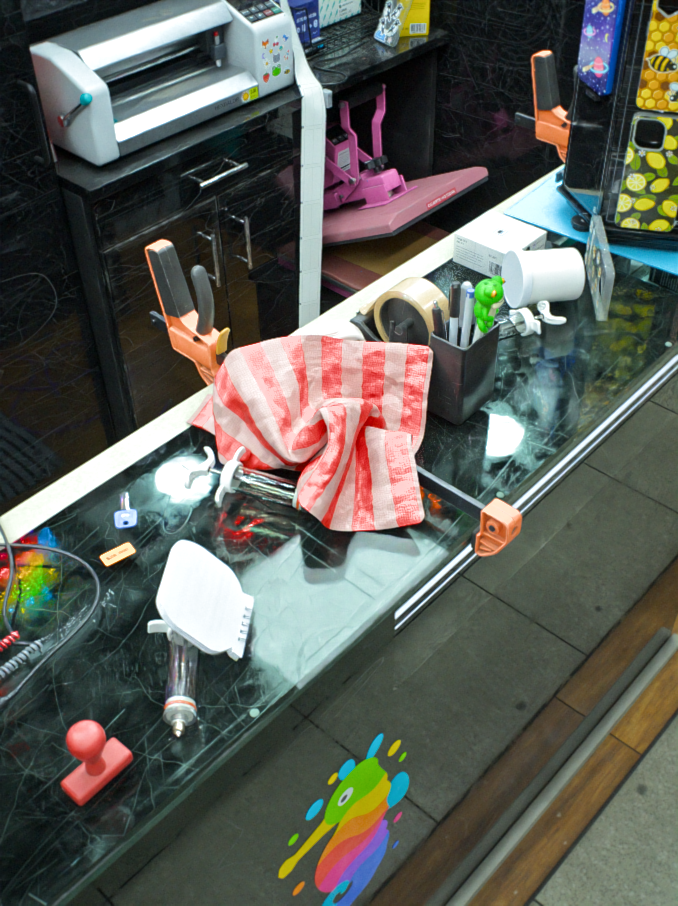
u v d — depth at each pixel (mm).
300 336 1073
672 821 1799
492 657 1252
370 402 1033
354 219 2362
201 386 2280
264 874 1020
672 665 2053
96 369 2115
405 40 2300
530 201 1469
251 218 2149
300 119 2121
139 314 2031
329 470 950
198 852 881
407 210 2258
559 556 1268
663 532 1630
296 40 2091
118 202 1859
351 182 2427
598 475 1290
